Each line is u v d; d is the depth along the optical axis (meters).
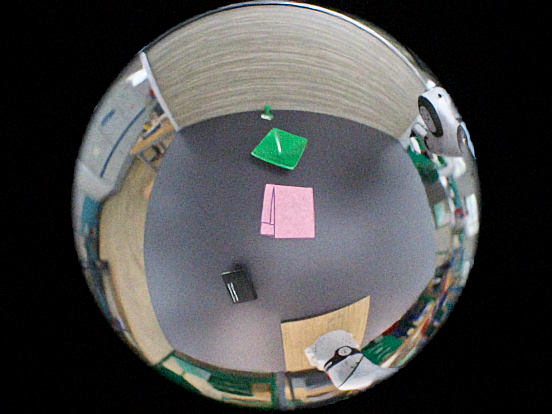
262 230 0.338
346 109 0.515
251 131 0.474
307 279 0.297
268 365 0.159
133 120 1.042
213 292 0.270
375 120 0.532
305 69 0.307
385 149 0.517
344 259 0.316
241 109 0.525
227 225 0.340
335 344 0.156
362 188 0.401
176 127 0.478
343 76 0.302
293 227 0.339
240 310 0.257
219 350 0.175
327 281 0.294
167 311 0.205
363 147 0.488
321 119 0.539
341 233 0.343
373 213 0.368
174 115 0.406
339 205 0.373
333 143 0.472
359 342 0.174
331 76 0.322
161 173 0.399
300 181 0.395
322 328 0.228
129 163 1.457
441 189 0.704
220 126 0.493
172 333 0.159
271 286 0.289
